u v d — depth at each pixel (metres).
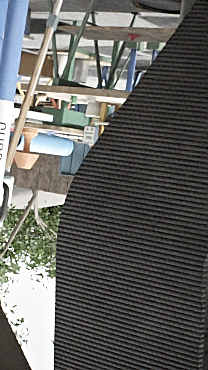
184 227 0.182
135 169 0.192
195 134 0.186
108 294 0.194
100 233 0.195
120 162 0.195
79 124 5.587
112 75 4.880
